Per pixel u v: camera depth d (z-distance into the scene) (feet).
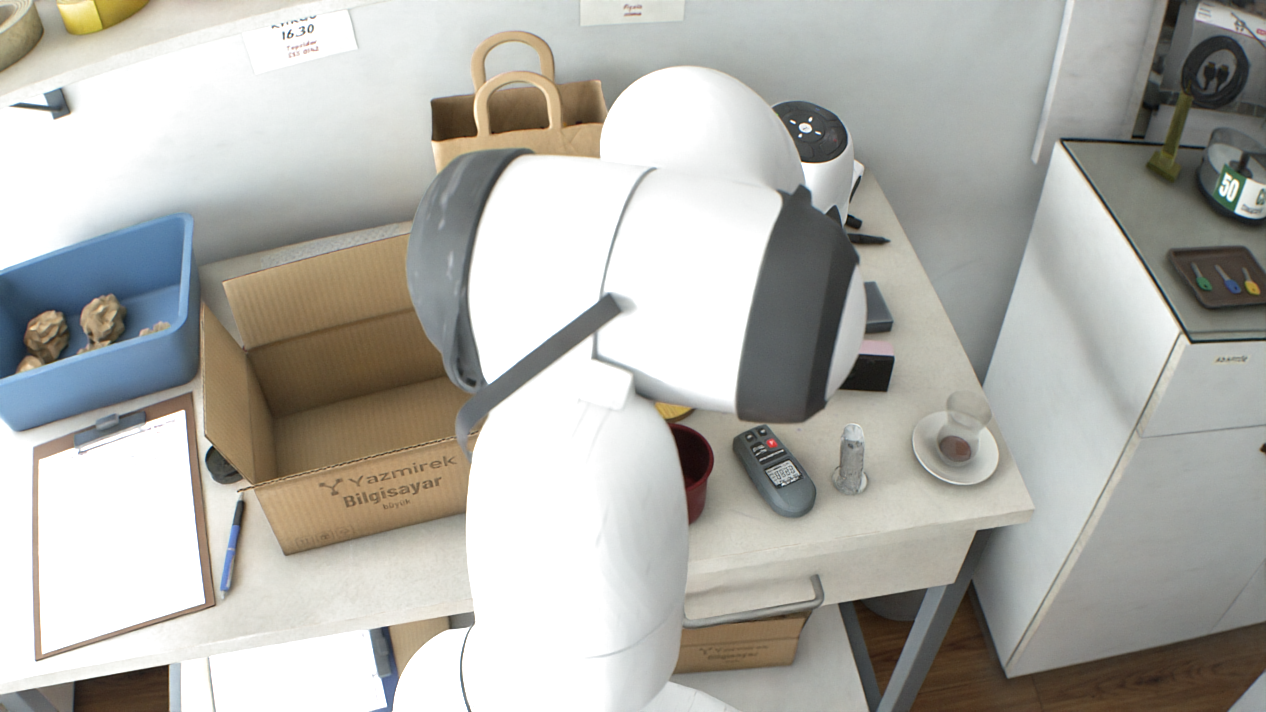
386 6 3.843
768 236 1.534
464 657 2.249
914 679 5.361
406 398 4.306
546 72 4.112
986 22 4.158
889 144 4.813
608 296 1.554
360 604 3.905
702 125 1.698
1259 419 4.527
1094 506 5.159
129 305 4.707
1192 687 6.702
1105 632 6.364
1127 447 4.703
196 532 4.081
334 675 6.158
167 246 4.543
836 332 1.540
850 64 4.372
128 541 4.082
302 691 6.124
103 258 4.500
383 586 3.933
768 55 4.305
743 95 1.715
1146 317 4.252
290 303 3.839
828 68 4.388
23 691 4.202
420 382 4.340
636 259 1.542
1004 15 4.117
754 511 3.989
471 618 6.459
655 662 1.933
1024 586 6.212
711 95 1.699
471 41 4.070
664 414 4.156
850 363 1.628
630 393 1.649
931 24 4.174
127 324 4.648
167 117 4.087
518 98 4.218
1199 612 6.377
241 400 3.769
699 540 3.946
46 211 4.343
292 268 3.723
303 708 6.076
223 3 3.104
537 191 1.585
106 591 3.984
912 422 4.143
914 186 5.068
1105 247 4.445
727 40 4.216
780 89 4.480
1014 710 6.729
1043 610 6.001
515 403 1.663
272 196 4.602
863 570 4.225
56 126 3.958
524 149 1.683
